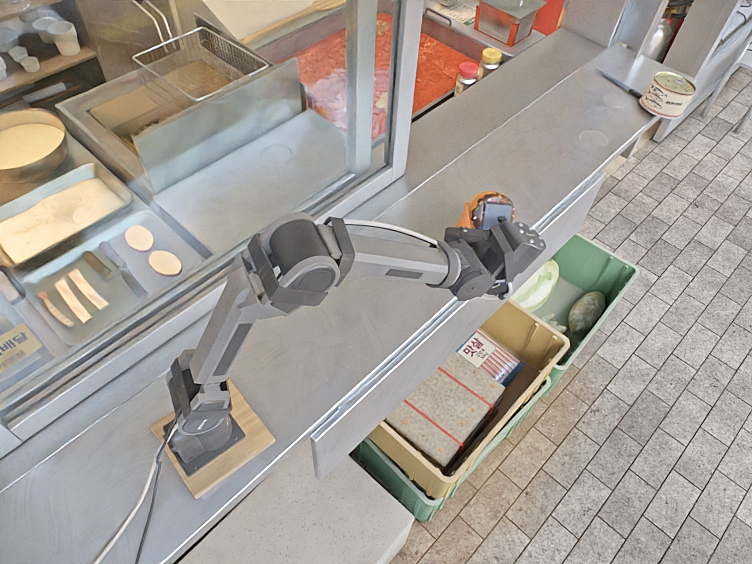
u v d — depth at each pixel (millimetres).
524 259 819
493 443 1606
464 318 1142
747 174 2687
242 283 631
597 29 1598
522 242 790
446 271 762
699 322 2170
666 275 2304
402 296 1066
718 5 2451
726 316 2190
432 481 1414
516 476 1793
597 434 1886
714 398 1979
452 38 1788
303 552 1399
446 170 1280
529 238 815
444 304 1058
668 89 1357
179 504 829
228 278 656
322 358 981
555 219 1221
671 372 2035
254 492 1482
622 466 1824
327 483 1501
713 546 1689
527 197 1236
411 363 1051
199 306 999
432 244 787
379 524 1444
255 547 1403
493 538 1681
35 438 882
